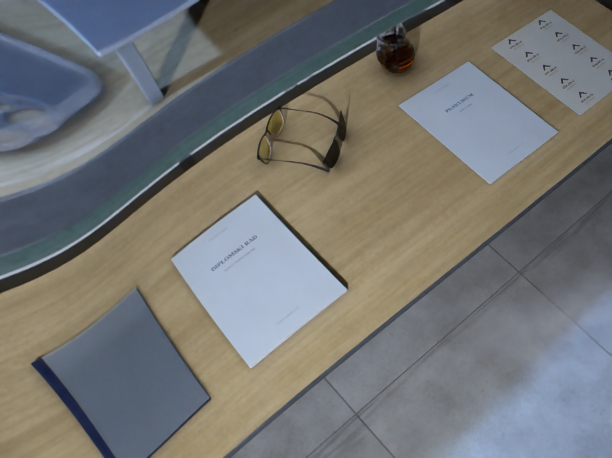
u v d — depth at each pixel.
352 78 1.302
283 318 0.997
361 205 1.135
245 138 1.196
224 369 0.951
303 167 1.170
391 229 1.113
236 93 0.417
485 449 1.113
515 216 1.150
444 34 1.396
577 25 1.449
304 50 0.442
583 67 1.375
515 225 1.373
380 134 1.227
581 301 1.285
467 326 1.236
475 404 1.154
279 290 1.023
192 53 0.399
